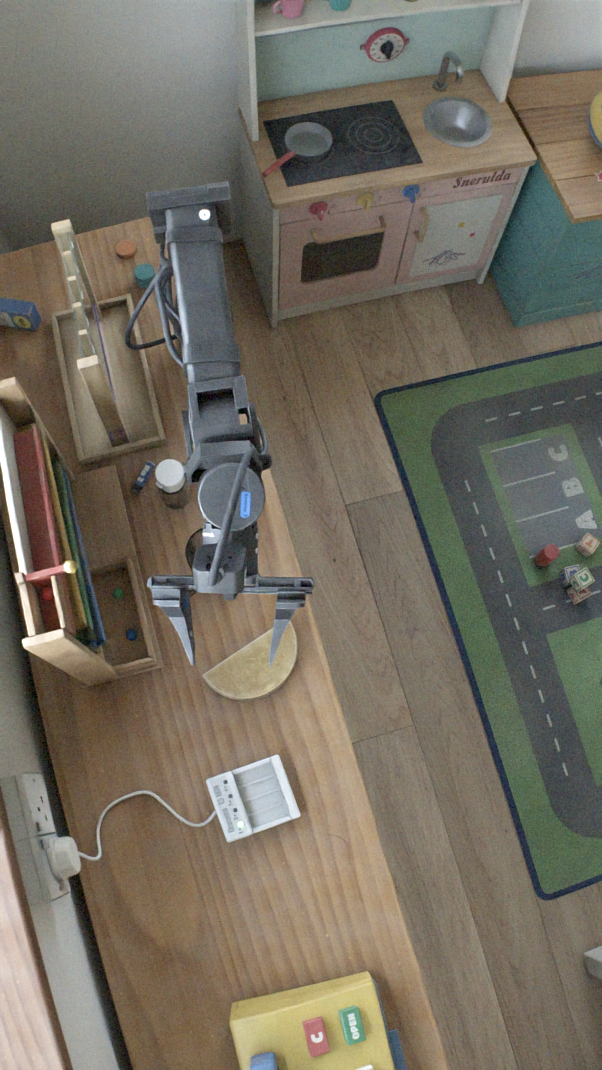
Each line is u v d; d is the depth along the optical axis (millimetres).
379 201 1736
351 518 1982
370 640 1896
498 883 1736
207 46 1566
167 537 1153
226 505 762
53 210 1904
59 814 1088
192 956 986
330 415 2062
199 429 807
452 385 2094
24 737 1032
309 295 2030
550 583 1944
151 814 1039
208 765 1061
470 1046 1624
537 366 2121
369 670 1875
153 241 1303
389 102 1731
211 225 805
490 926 1706
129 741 1067
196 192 859
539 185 1806
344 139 1691
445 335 2144
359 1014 897
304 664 1106
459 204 1816
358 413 2066
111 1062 927
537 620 1916
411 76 1762
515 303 2115
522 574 1949
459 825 1774
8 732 968
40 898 828
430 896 1725
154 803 1044
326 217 1743
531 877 1739
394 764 1812
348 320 2148
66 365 1223
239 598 1130
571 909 1720
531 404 2086
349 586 1933
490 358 2128
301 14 1456
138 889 1009
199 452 794
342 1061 881
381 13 1465
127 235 1306
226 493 761
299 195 1642
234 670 1072
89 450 1182
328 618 1909
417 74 1760
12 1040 705
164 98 1671
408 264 2013
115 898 1005
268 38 1557
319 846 1034
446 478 2016
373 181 1660
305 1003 897
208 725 1077
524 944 1695
